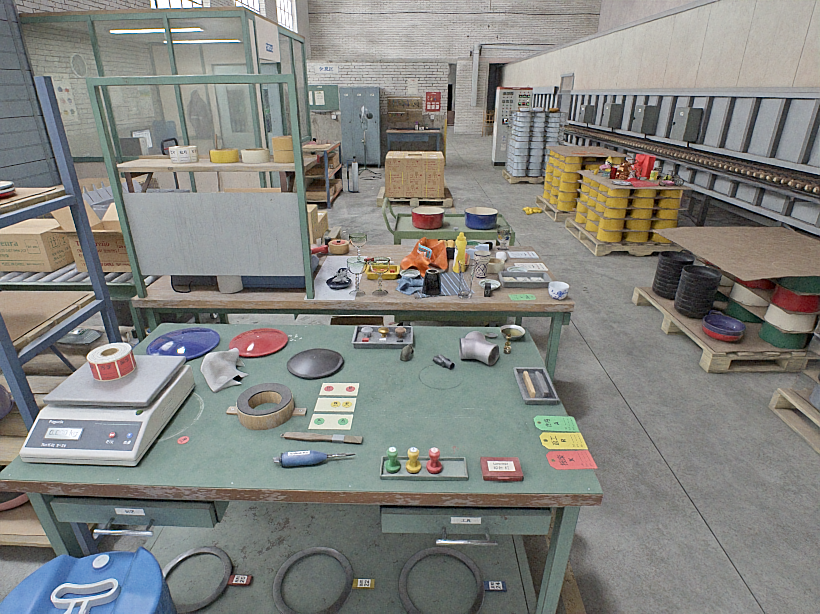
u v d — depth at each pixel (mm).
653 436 2430
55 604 976
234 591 1436
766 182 4851
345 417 1251
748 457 2279
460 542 1039
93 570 1062
